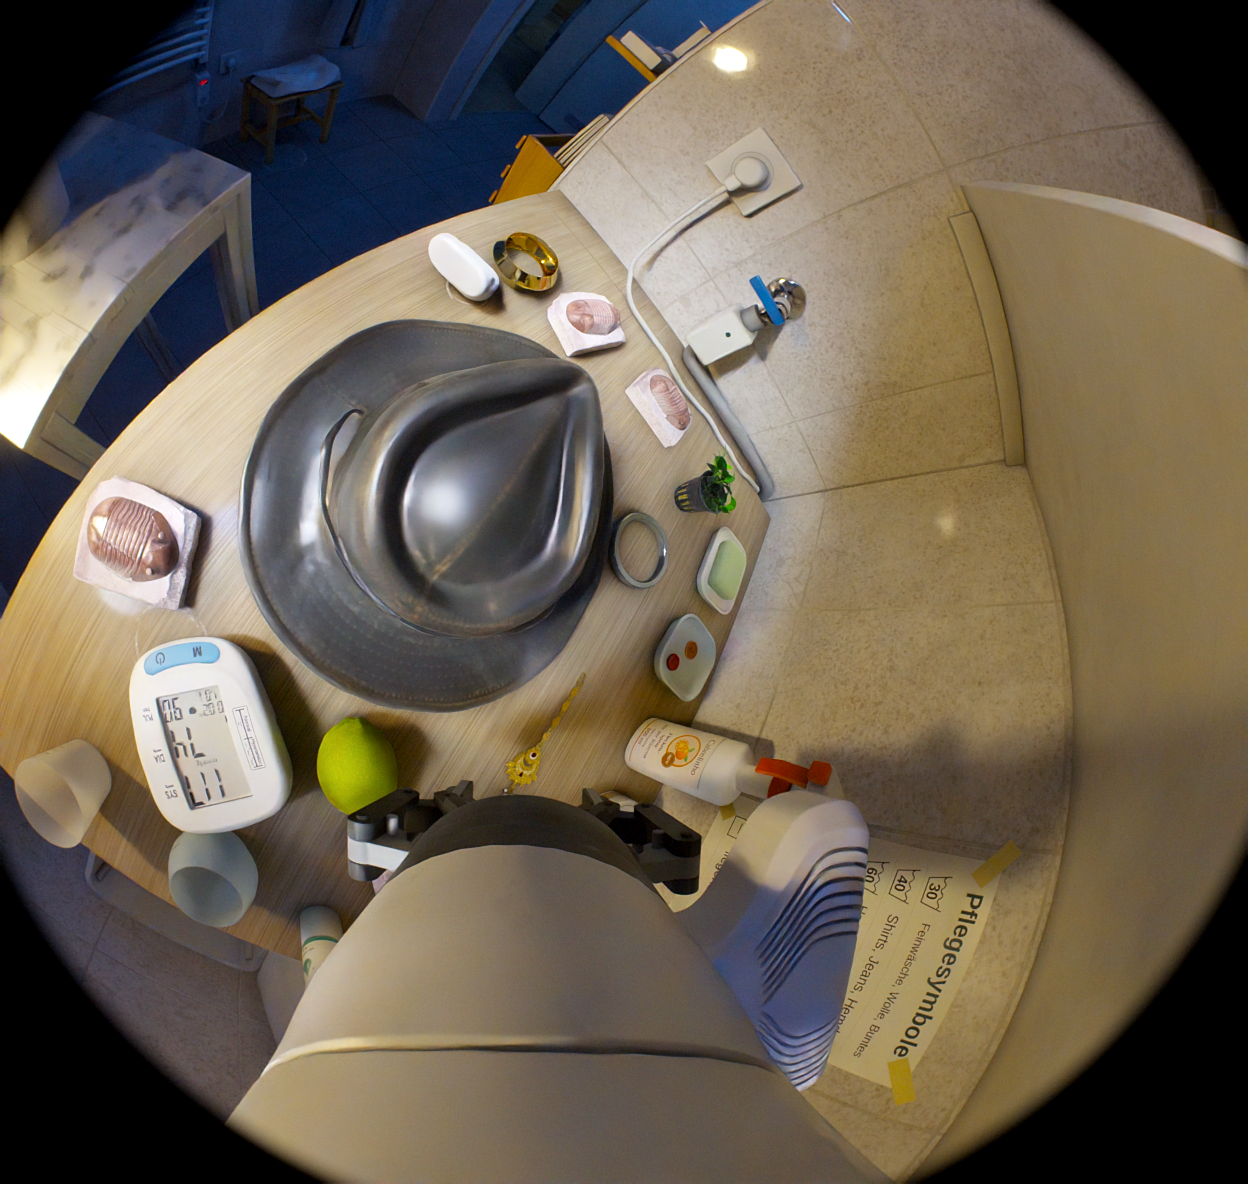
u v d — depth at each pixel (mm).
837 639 425
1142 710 73
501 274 328
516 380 194
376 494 159
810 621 471
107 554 101
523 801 91
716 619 526
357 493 159
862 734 327
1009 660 257
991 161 148
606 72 1125
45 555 71
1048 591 257
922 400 409
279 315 199
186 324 557
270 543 196
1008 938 104
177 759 114
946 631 329
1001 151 132
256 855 152
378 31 450
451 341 296
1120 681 103
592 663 382
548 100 1344
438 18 514
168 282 142
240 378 184
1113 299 63
